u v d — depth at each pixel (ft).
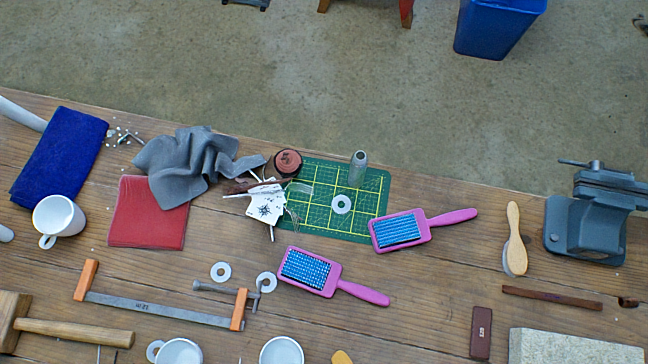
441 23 7.519
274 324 3.227
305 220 3.450
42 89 7.136
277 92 7.123
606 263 3.329
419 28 7.489
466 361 3.153
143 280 3.321
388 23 7.519
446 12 7.586
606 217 3.167
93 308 3.261
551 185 6.654
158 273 3.337
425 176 3.569
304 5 7.628
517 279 3.325
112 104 7.057
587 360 2.959
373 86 7.157
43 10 7.591
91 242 3.407
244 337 3.200
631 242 3.410
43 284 3.312
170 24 7.510
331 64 7.279
